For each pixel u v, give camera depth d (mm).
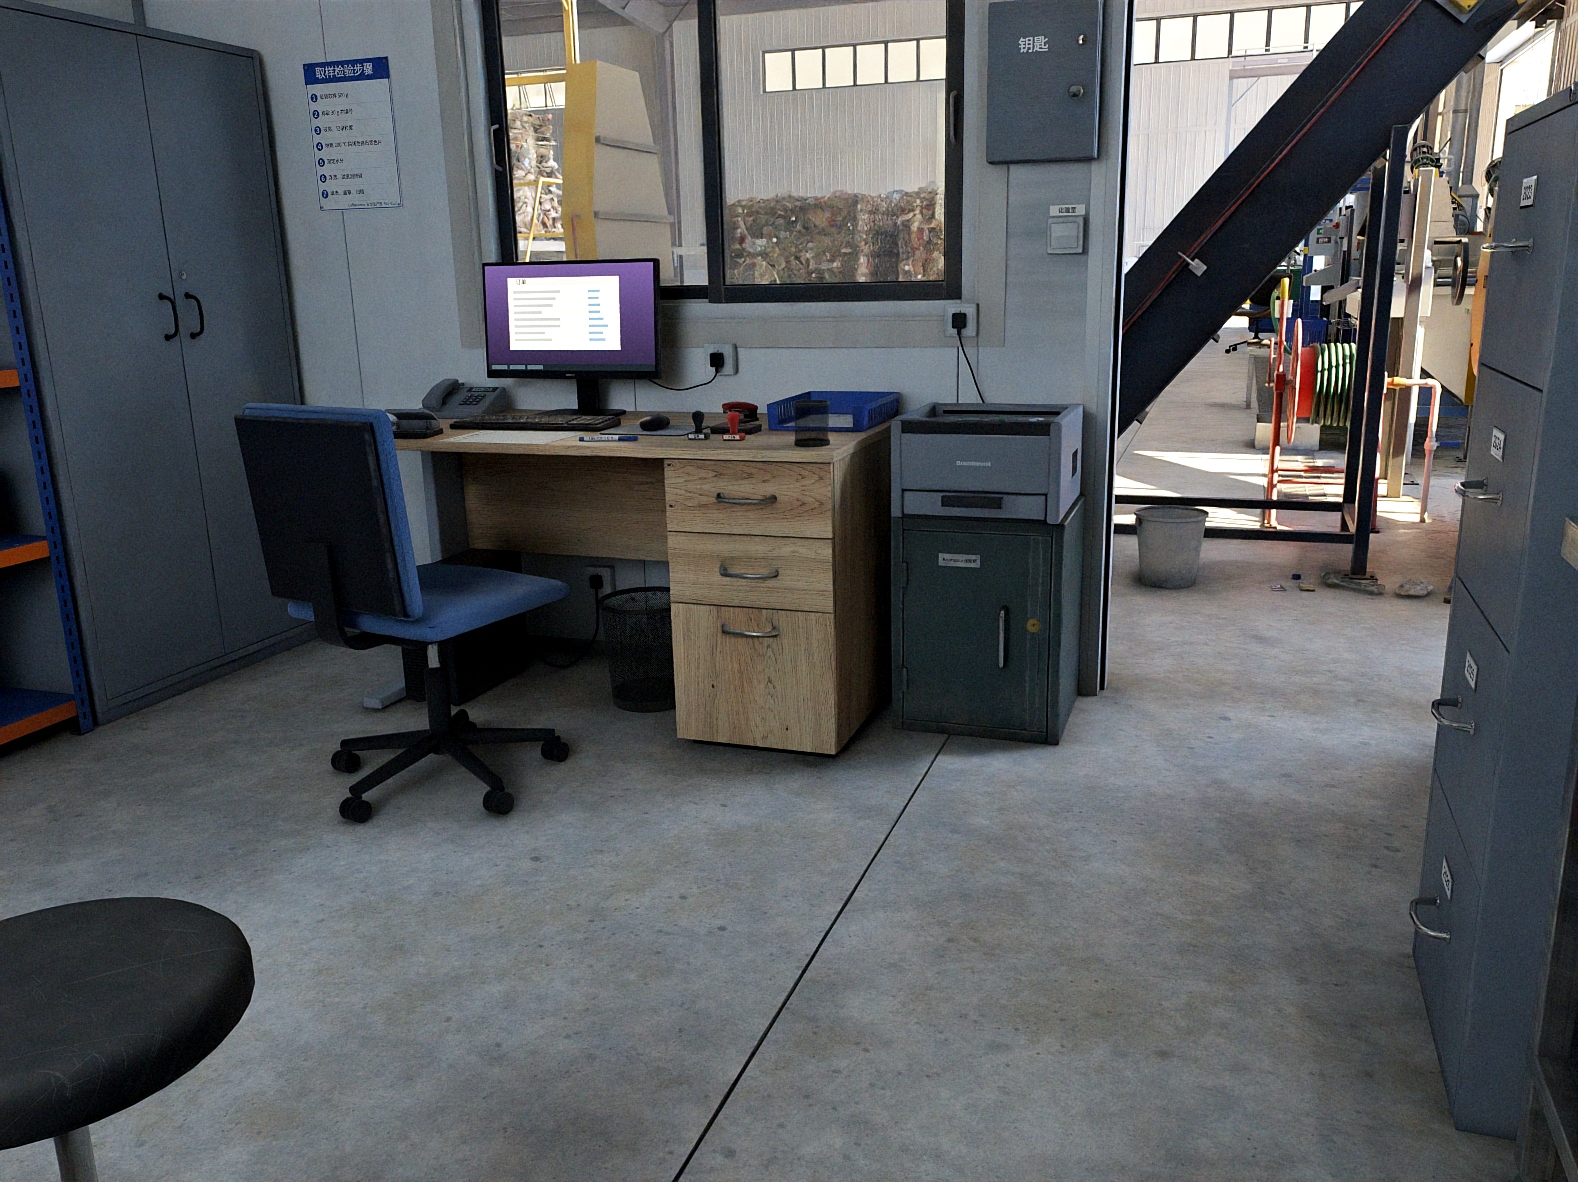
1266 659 3679
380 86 3677
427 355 3853
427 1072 1867
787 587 2891
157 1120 1778
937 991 2041
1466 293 6857
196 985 1078
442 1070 1871
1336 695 3365
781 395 3505
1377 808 2675
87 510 3271
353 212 3817
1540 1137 1545
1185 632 3963
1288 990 2021
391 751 3133
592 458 3565
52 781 3000
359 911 2346
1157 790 2791
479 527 3748
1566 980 1490
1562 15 18147
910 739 3126
